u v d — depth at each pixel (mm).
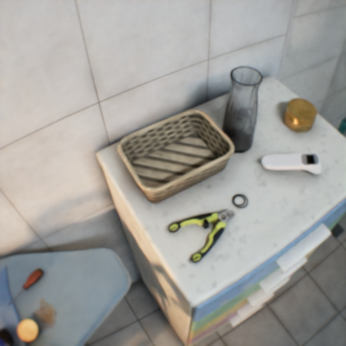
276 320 1459
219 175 728
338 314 1437
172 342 1425
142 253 936
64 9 502
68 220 942
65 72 599
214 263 602
